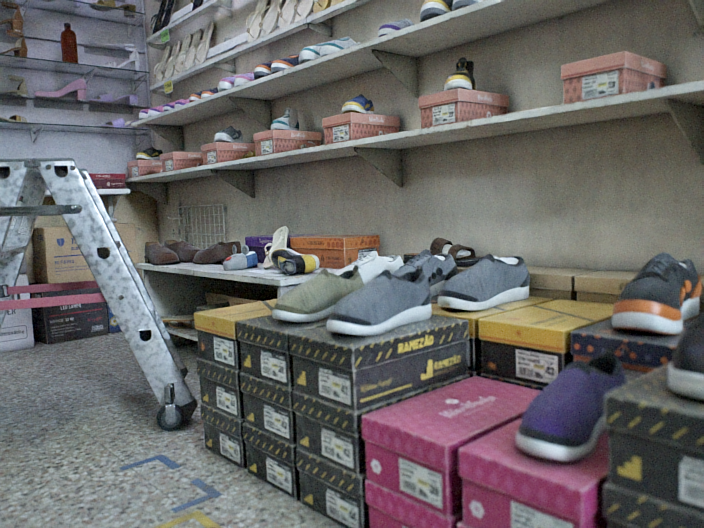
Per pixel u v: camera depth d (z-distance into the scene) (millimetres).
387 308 1195
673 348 982
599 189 1553
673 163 1412
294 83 2290
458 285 1355
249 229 2853
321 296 1351
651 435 717
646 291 1053
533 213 1704
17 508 1271
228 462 1460
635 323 1035
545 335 1157
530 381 1197
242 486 1329
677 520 703
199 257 2477
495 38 1743
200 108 2748
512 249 1767
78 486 1364
